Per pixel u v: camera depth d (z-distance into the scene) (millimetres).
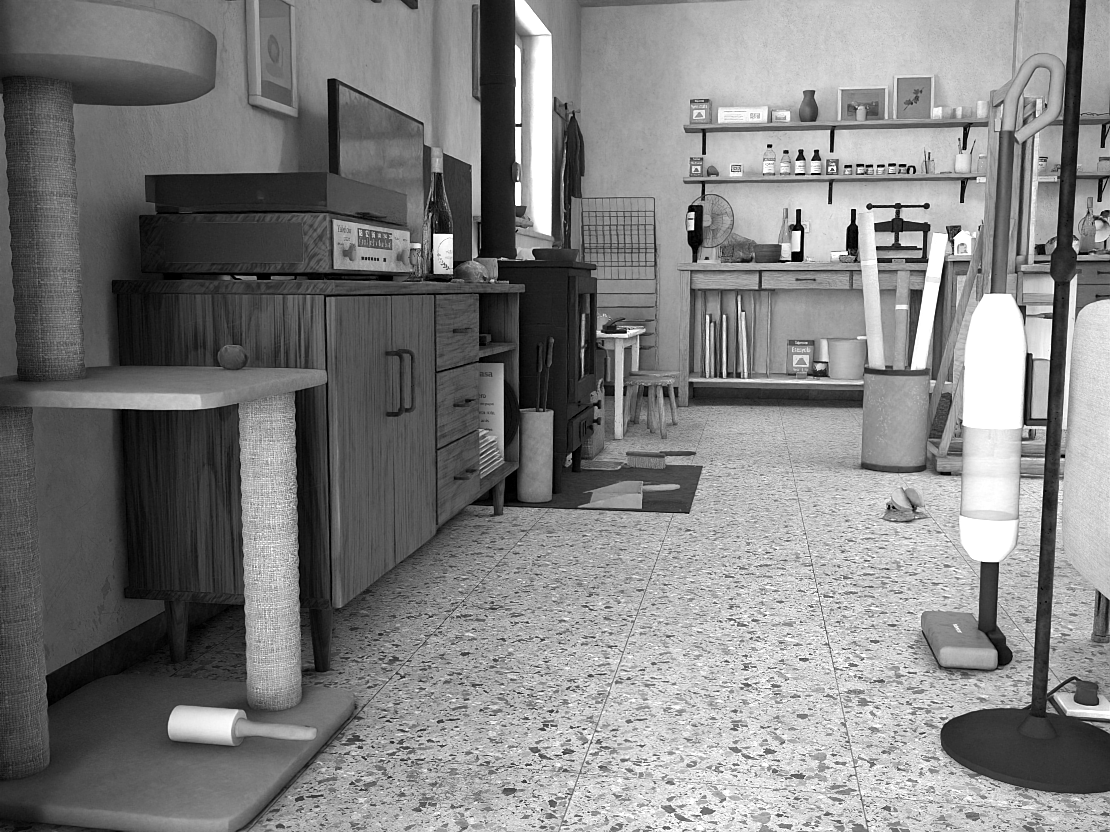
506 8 3836
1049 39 6605
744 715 1837
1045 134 6668
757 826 1457
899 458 4269
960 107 6572
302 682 1983
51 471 1817
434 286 2465
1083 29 1562
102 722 1709
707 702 1894
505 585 2636
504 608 2446
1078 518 2139
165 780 1509
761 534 3194
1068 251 1591
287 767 1564
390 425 2187
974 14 6661
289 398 1726
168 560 1992
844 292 6976
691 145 7038
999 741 1665
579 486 3936
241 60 2448
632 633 2272
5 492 1466
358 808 1504
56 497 1831
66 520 1860
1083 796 1547
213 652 2144
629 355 7258
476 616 2386
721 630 2294
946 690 1955
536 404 3686
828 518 3421
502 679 2002
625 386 7282
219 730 1603
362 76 3198
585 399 4141
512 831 1442
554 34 6166
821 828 1453
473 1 4412
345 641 2214
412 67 3656
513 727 1783
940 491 3886
